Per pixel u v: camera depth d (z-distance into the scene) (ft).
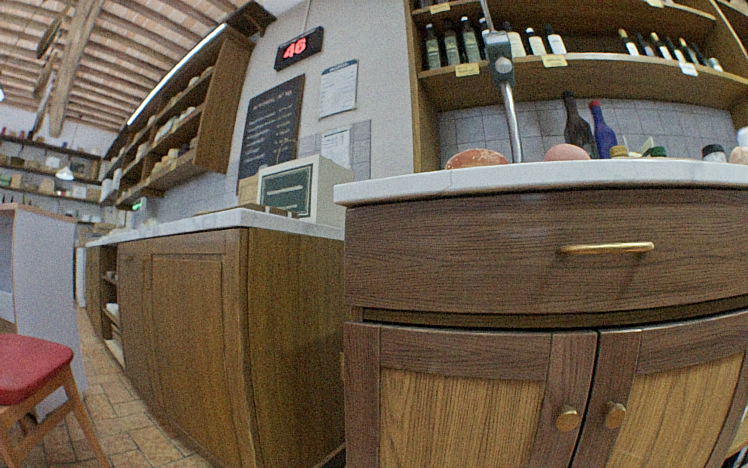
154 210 7.146
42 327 1.925
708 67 1.067
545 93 2.542
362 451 1.221
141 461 1.926
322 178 2.839
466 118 3.114
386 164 3.597
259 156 4.686
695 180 0.600
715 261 0.553
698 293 0.595
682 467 0.417
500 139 2.915
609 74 1.889
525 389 0.946
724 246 0.525
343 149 3.888
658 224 0.727
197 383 2.104
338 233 2.989
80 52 4.444
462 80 2.570
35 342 1.294
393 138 3.582
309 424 2.349
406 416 1.165
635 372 0.715
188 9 5.582
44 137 7.750
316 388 2.505
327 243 2.809
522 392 0.950
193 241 2.198
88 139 10.718
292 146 4.317
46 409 1.499
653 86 1.746
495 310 1.026
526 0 2.141
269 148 4.580
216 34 4.805
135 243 3.108
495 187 1.028
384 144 3.635
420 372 1.161
